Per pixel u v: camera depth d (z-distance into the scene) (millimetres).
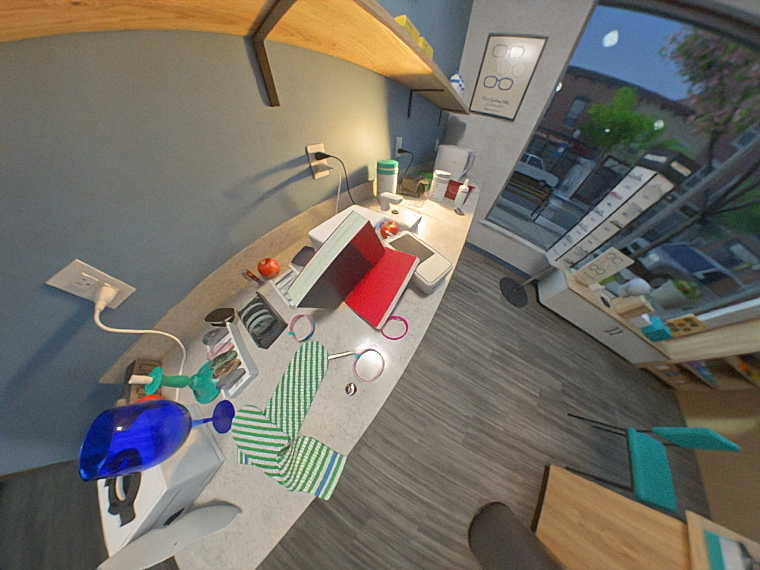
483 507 375
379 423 757
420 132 771
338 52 197
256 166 268
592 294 865
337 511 405
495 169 1054
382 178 587
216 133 163
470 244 1806
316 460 151
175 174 142
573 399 670
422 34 297
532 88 483
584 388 696
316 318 319
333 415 202
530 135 727
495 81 576
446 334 1152
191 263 233
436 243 494
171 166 131
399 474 556
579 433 502
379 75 337
